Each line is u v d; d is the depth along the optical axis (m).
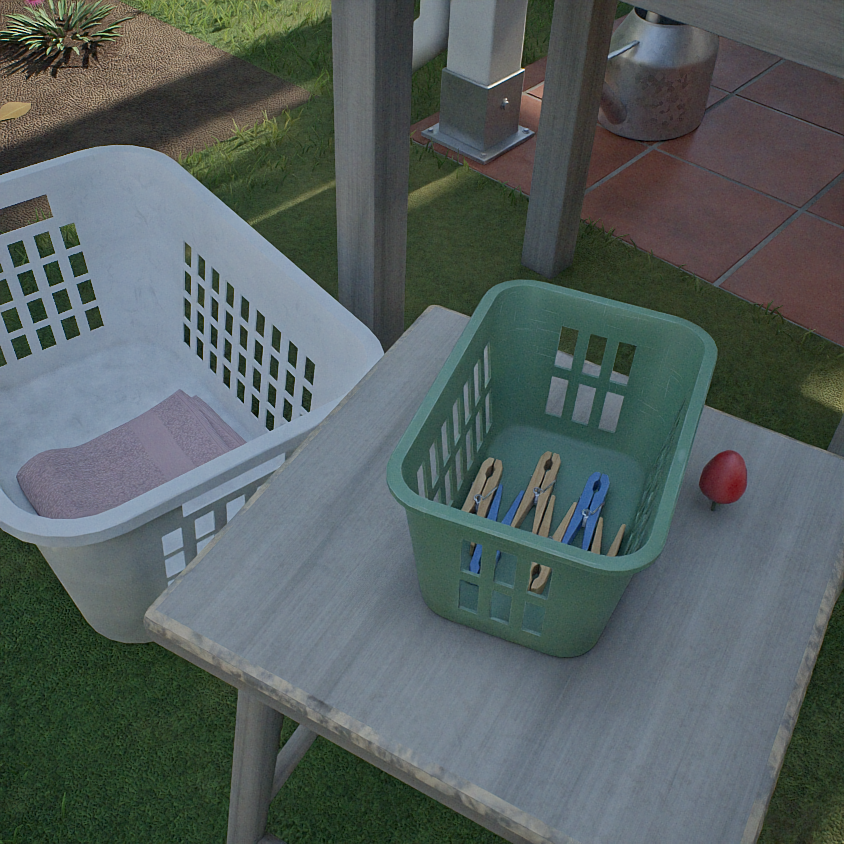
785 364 1.436
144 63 2.036
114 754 0.979
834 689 1.060
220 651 0.548
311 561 0.593
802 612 0.580
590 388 0.711
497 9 1.648
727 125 1.938
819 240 1.665
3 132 1.820
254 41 2.115
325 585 0.581
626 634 0.564
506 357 0.638
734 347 1.459
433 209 1.690
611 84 1.851
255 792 0.710
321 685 0.534
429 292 1.526
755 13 0.728
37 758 0.973
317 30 2.178
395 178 1.124
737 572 0.599
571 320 0.615
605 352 0.619
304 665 0.543
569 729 0.521
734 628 0.570
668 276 1.578
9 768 0.965
